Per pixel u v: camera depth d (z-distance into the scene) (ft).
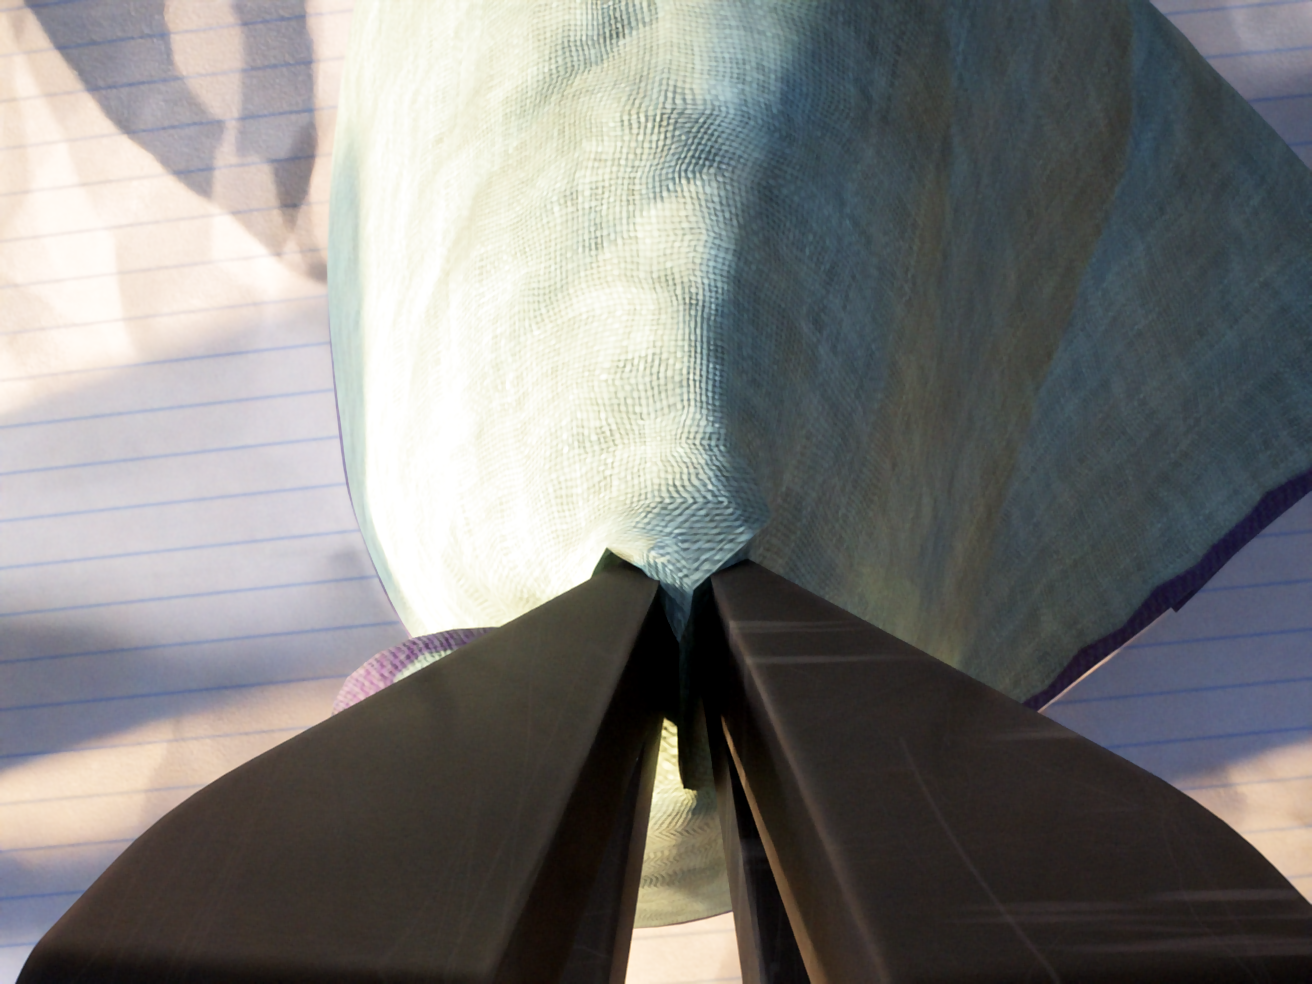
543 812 0.302
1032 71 0.675
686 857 0.594
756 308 0.493
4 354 0.955
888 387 0.566
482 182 0.565
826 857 0.286
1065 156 0.720
